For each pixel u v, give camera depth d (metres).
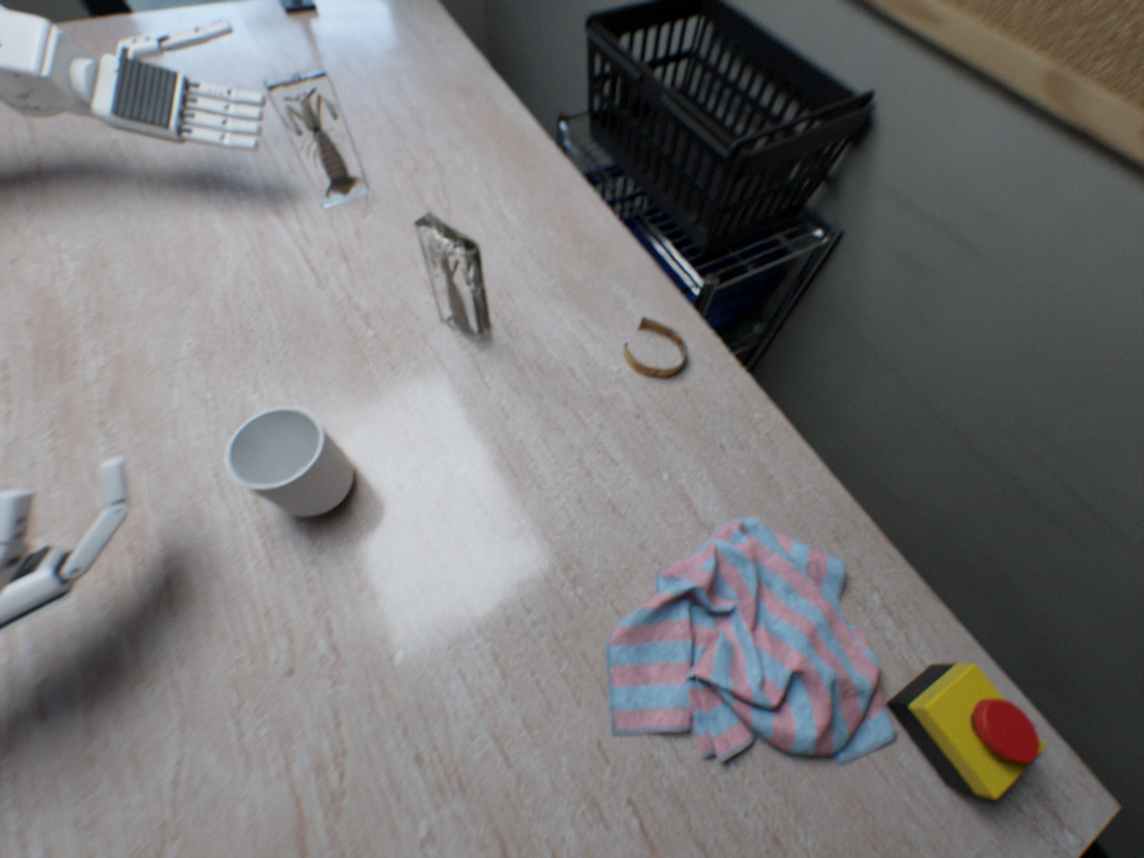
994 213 0.704
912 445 0.974
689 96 1.037
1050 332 0.705
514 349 0.623
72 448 0.519
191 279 0.638
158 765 0.399
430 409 0.573
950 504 0.956
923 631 0.494
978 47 0.633
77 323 0.592
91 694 0.419
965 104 0.684
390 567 0.484
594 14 0.814
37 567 0.348
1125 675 0.820
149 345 0.585
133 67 0.604
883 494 1.092
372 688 0.433
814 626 0.452
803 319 1.084
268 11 0.967
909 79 0.728
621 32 0.881
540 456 0.554
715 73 0.963
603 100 0.897
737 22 0.886
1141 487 0.694
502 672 0.447
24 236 0.650
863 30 0.755
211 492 0.506
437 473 0.535
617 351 0.634
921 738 0.433
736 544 0.480
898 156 0.780
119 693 0.420
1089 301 0.657
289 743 0.411
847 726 0.431
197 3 2.426
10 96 0.584
